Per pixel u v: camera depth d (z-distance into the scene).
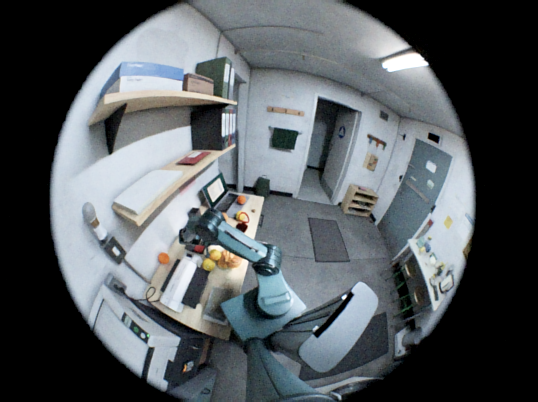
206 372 0.311
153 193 0.351
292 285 1.272
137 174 0.420
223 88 0.602
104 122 0.157
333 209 2.528
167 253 0.684
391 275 1.172
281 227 2.023
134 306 0.257
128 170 0.361
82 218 0.130
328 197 2.904
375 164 1.946
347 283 1.235
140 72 0.119
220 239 0.384
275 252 0.429
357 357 0.380
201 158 0.663
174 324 0.371
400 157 1.471
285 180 2.553
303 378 0.343
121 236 0.339
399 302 0.745
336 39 0.364
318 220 2.210
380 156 1.843
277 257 0.419
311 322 0.190
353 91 1.335
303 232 1.965
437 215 0.607
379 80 0.656
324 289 1.209
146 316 0.255
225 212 1.065
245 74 1.338
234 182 2.750
